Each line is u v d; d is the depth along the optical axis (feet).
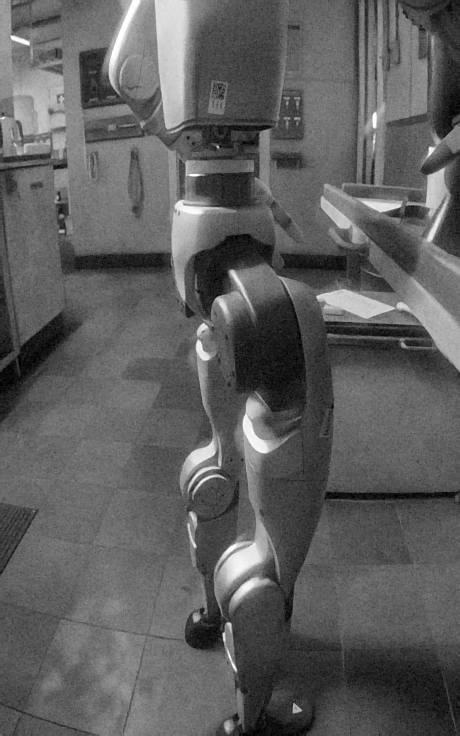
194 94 1.307
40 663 2.685
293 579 1.790
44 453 4.898
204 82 1.286
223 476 2.418
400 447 3.918
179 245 1.637
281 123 10.987
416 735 2.188
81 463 4.749
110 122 11.388
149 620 3.070
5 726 2.243
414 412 3.785
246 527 3.916
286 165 11.400
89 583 3.346
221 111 1.355
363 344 3.590
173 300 9.841
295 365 1.393
